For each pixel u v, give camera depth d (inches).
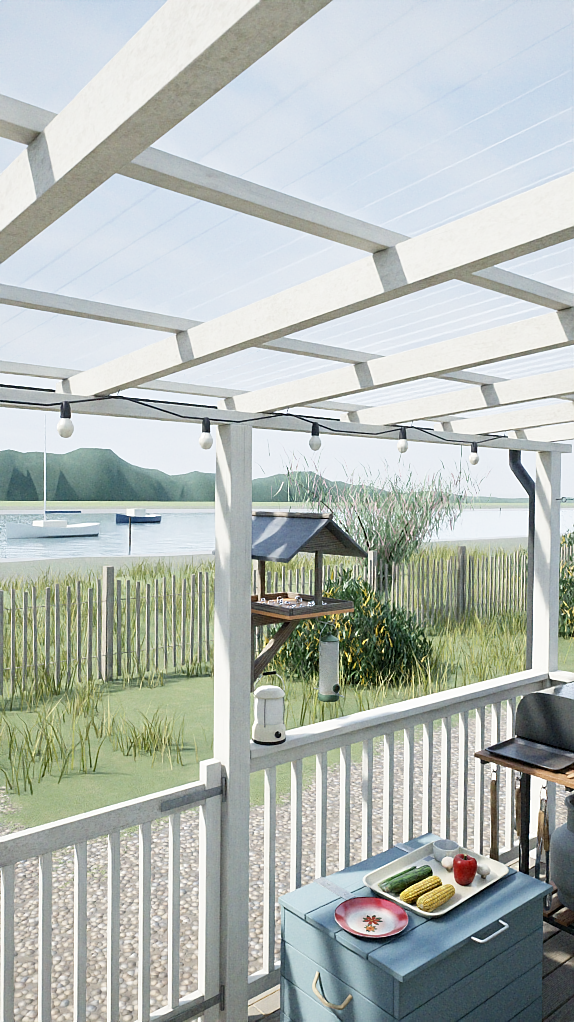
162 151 40.28
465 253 47.16
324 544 102.01
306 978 93.13
